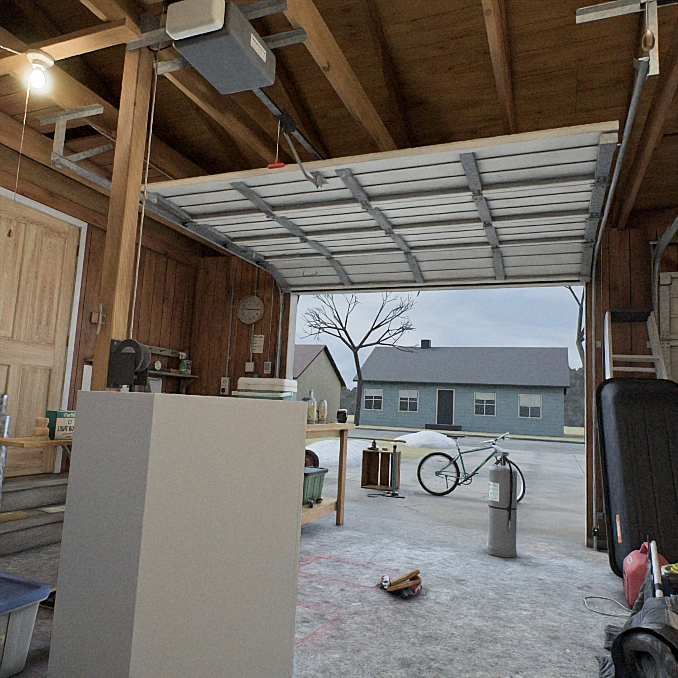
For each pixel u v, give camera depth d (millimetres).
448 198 3285
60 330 4315
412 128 4123
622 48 3294
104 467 1735
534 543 4244
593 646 2365
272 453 1851
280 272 5158
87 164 4027
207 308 5833
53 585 2781
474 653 2237
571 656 2254
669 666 1319
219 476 1698
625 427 3539
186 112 4354
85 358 4529
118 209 2311
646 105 3619
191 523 1621
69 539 1863
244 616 1738
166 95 4226
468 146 2714
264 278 5618
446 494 6403
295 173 3104
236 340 5645
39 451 4141
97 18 3703
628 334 4299
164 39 2321
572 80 3541
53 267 4259
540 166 2898
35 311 4111
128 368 2180
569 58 3407
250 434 1790
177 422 1605
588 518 4234
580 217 3488
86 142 3765
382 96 3902
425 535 4330
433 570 3382
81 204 4508
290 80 3894
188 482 1621
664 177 4155
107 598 1609
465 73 3623
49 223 4220
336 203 3498
